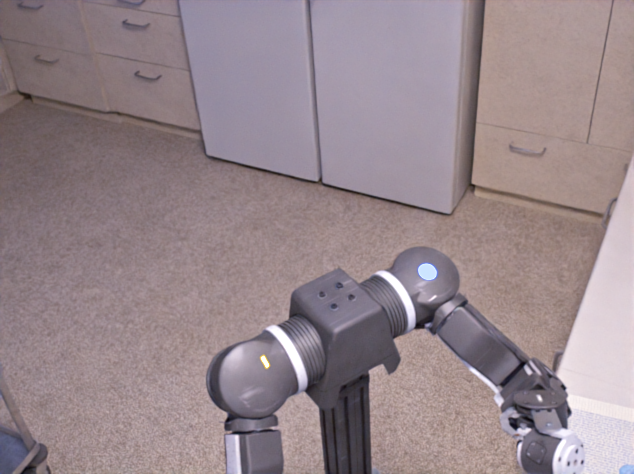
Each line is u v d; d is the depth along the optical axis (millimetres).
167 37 3451
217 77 3315
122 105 3860
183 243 3189
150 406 2523
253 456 1006
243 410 1009
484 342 1110
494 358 1119
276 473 1026
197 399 2534
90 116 4094
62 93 3992
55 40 3779
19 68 4036
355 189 3324
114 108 3902
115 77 3764
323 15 2884
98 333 2805
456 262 2991
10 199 3523
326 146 3257
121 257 3142
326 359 1057
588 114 2798
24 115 4148
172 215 3348
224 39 3174
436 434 2368
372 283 1128
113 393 2577
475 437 2350
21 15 3787
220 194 3451
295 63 3076
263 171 3576
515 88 2872
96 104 3918
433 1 2646
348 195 3385
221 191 3469
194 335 2767
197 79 3377
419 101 2910
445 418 2413
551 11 2641
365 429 1245
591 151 2879
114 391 2583
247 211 3338
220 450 2371
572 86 2764
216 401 1063
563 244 3036
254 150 3470
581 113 2808
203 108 3464
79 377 2642
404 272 1143
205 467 2326
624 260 1607
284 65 3108
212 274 3024
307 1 2915
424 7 2675
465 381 2524
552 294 2819
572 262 2949
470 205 3273
